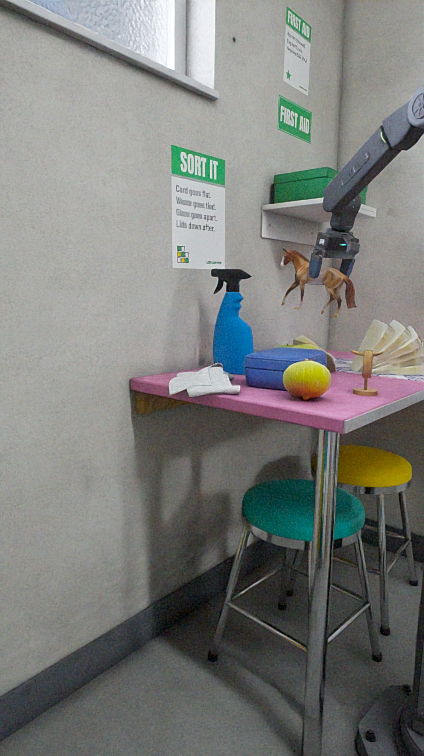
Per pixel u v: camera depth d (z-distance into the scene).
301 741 1.078
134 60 1.107
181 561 1.454
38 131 0.978
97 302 1.129
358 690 1.220
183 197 1.289
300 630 1.434
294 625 1.456
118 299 1.172
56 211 1.027
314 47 1.656
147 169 1.192
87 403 1.141
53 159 1.009
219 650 1.349
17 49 0.929
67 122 1.022
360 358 1.356
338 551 1.879
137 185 1.175
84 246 1.086
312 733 1.004
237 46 1.376
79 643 1.205
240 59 1.392
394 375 1.309
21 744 1.061
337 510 1.173
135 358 1.232
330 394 1.057
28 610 1.088
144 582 1.349
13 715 1.081
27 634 1.093
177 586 1.454
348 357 1.688
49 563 1.114
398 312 1.770
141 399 1.231
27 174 0.972
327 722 1.127
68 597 1.165
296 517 1.136
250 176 1.485
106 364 1.168
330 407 0.935
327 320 1.941
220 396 1.036
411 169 1.688
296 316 1.768
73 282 1.076
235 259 1.478
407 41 1.651
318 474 0.927
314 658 0.978
